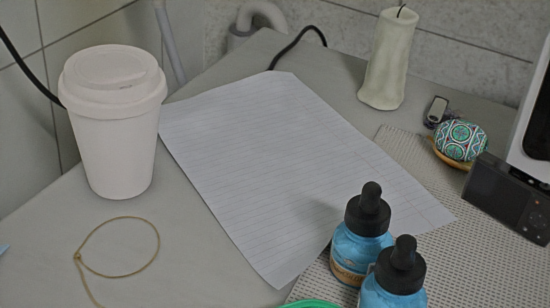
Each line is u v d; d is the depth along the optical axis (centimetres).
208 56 114.9
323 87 75.7
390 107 72.4
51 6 75.7
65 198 55.7
